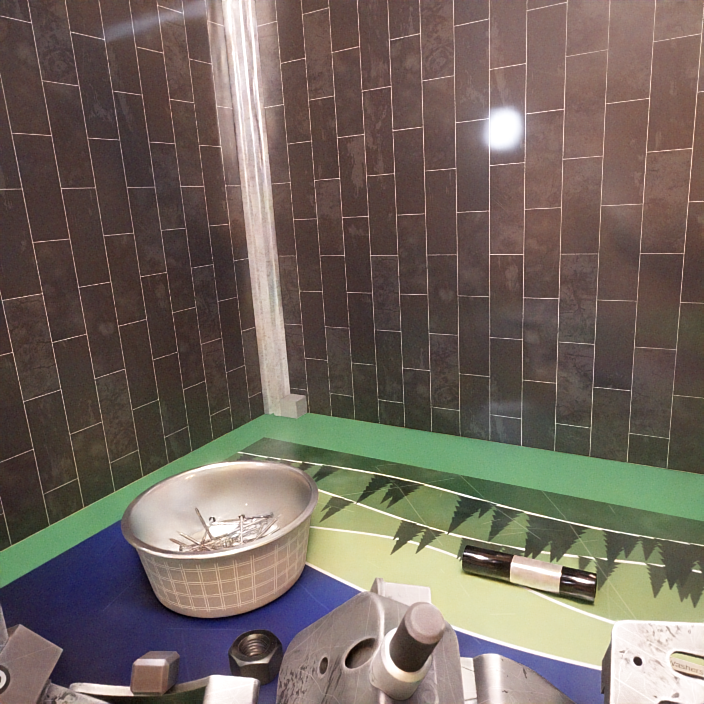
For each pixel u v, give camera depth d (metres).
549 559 0.651
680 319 0.792
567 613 0.567
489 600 0.592
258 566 0.573
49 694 0.189
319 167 1.017
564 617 0.562
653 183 0.769
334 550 0.693
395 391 1.050
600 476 0.837
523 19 0.800
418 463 0.913
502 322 0.919
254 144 1.028
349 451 0.973
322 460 0.937
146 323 0.907
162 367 0.941
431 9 0.858
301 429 1.080
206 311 1.015
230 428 1.091
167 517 0.693
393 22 0.890
